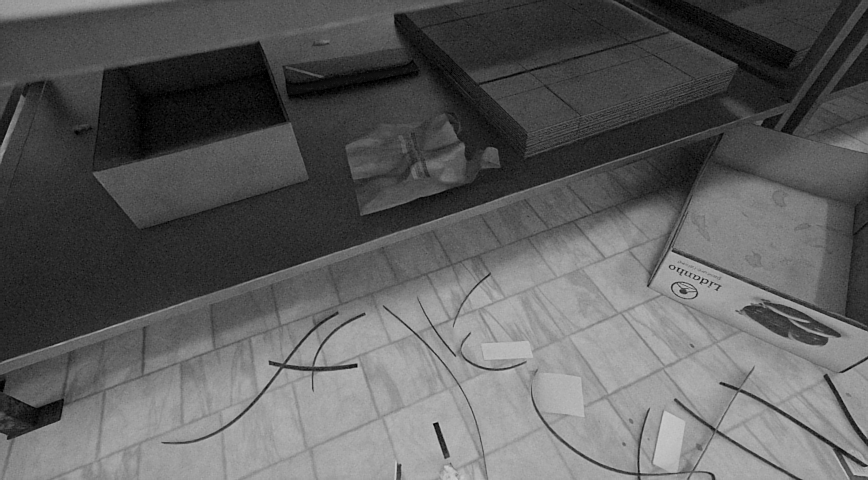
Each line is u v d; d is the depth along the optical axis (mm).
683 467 824
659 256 1157
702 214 1249
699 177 1128
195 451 862
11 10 237
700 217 1241
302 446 863
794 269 1115
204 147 893
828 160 1221
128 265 896
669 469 821
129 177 872
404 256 1177
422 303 1077
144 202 921
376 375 956
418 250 1190
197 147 887
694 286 1002
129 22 275
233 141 910
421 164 1028
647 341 995
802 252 1150
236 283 859
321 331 1032
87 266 897
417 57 1461
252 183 998
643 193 1318
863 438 851
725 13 1508
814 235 1188
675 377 938
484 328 1027
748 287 923
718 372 944
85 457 863
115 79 1151
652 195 1311
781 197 1287
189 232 953
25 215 1000
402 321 1033
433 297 1088
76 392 949
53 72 278
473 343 1002
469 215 998
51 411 911
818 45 1131
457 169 1045
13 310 831
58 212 1004
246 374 965
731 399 905
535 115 1080
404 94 1308
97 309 827
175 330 1042
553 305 1064
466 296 1088
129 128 1119
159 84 1302
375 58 1399
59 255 918
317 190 1034
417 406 910
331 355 990
